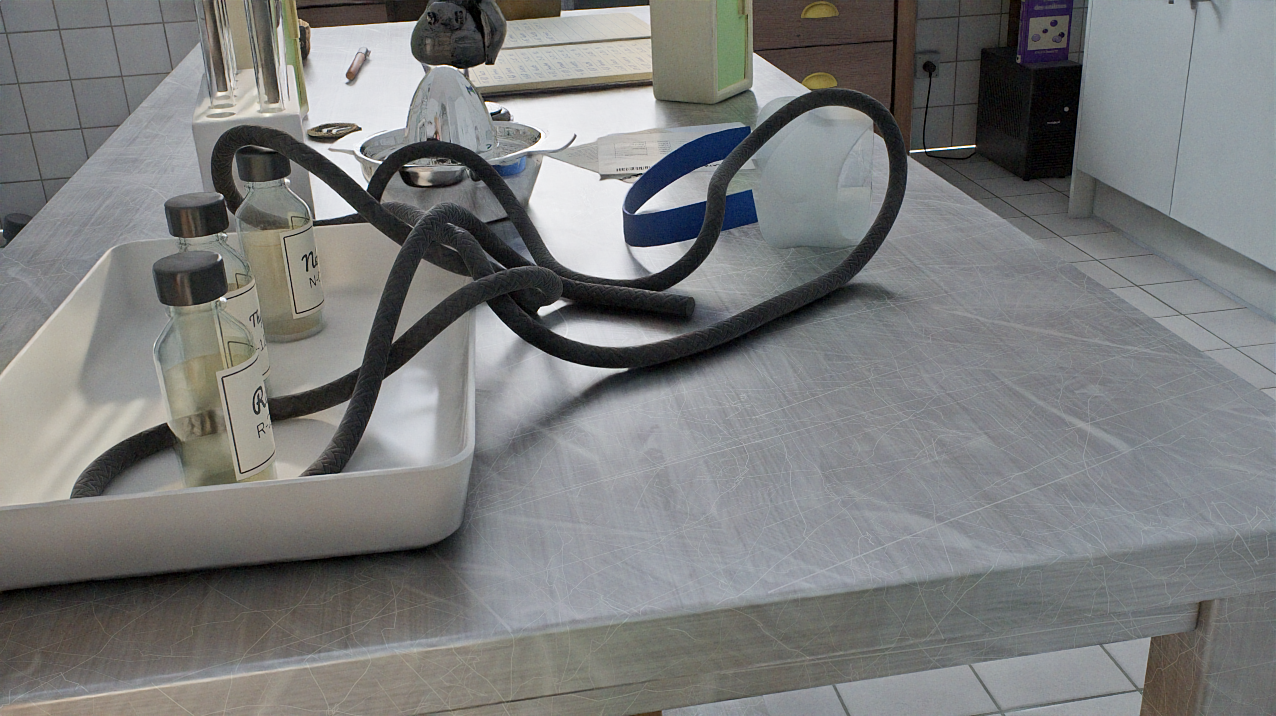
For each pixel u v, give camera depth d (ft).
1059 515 1.515
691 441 1.732
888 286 2.253
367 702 1.347
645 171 3.019
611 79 4.002
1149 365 1.898
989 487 1.583
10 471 1.660
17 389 1.740
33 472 1.691
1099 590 1.464
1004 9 13.784
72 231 2.776
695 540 1.497
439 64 3.499
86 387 1.938
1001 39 13.913
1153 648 1.779
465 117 2.680
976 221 2.577
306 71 4.472
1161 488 1.563
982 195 12.560
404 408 1.837
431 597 1.410
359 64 4.416
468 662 1.349
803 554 1.459
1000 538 1.473
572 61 4.239
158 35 12.373
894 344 2.012
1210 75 9.377
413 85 4.153
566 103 3.795
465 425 1.557
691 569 1.440
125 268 2.240
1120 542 1.455
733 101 3.724
